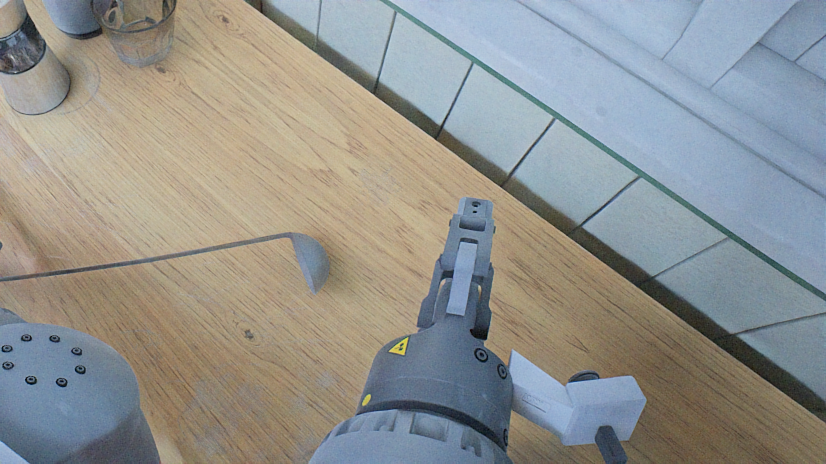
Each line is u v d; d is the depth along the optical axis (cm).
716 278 53.6
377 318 54.5
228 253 59.2
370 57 76.9
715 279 53.8
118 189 63.8
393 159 64.3
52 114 69.5
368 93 69.3
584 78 49.7
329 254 58.6
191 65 72.7
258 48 73.7
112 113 69.3
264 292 56.7
